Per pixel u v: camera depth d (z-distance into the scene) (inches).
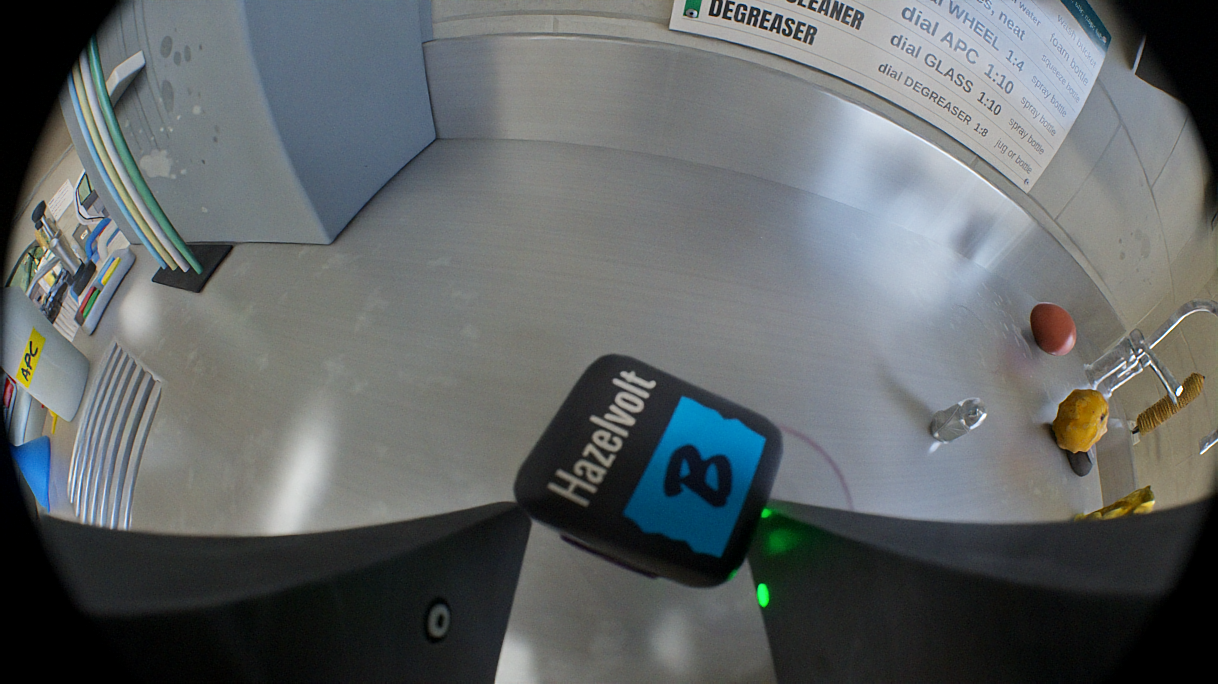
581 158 9.87
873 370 6.60
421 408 5.12
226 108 2.94
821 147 9.13
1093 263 7.90
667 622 3.75
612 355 3.09
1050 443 5.88
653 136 9.96
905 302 8.14
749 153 9.95
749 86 7.94
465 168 9.10
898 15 4.65
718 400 2.91
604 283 7.00
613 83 8.47
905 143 7.98
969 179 8.02
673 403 2.80
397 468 4.52
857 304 7.71
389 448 4.66
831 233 9.36
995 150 6.87
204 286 5.68
